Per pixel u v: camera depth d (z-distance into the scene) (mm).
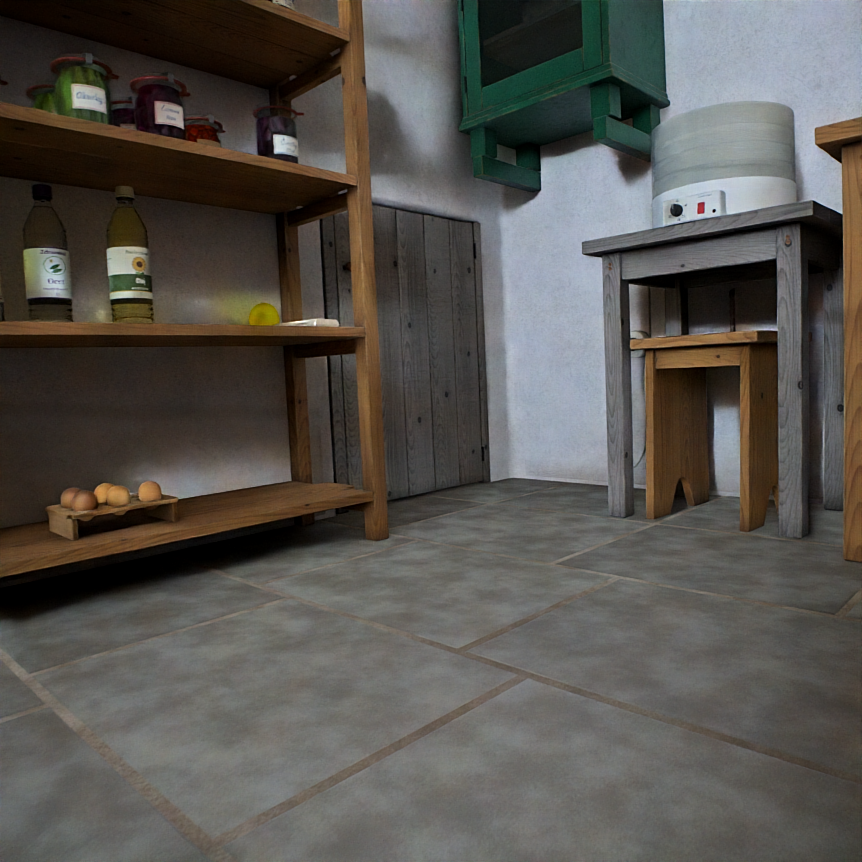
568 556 1439
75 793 656
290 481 1853
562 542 1554
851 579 1189
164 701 849
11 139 1162
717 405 2004
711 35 1914
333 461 1989
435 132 2230
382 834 582
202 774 684
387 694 846
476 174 2150
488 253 2430
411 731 754
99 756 724
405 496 2178
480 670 903
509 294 2491
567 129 2178
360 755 709
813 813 577
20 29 1375
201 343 1557
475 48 2094
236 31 1471
